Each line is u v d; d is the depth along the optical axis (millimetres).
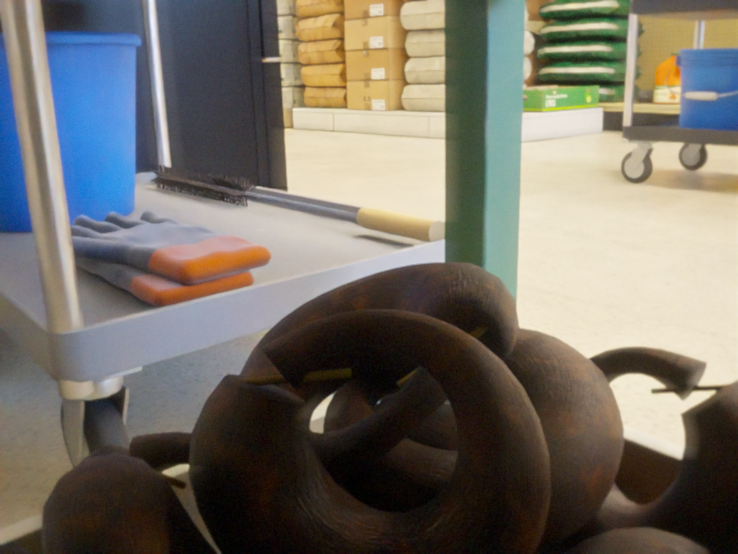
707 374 797
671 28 3831
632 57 1998
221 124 1544
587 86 3885
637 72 3843
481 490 209
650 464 344
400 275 312
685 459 290
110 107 935
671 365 301
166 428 712
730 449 273
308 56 4316
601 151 2922
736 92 1900
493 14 449
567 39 3904
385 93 3850
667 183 2095
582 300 1065
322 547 217
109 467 179
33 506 583
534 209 1758
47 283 479
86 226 770
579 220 1619
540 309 1031
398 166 2618
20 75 440
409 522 222
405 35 3828
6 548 184
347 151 3165
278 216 978
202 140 1521
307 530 217
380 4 3746
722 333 917
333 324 234
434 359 228
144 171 1450
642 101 3667
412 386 248
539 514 210
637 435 355
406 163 2696
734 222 1558
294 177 2417
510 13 459
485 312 264
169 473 333
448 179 501
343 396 295
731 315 981
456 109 482
